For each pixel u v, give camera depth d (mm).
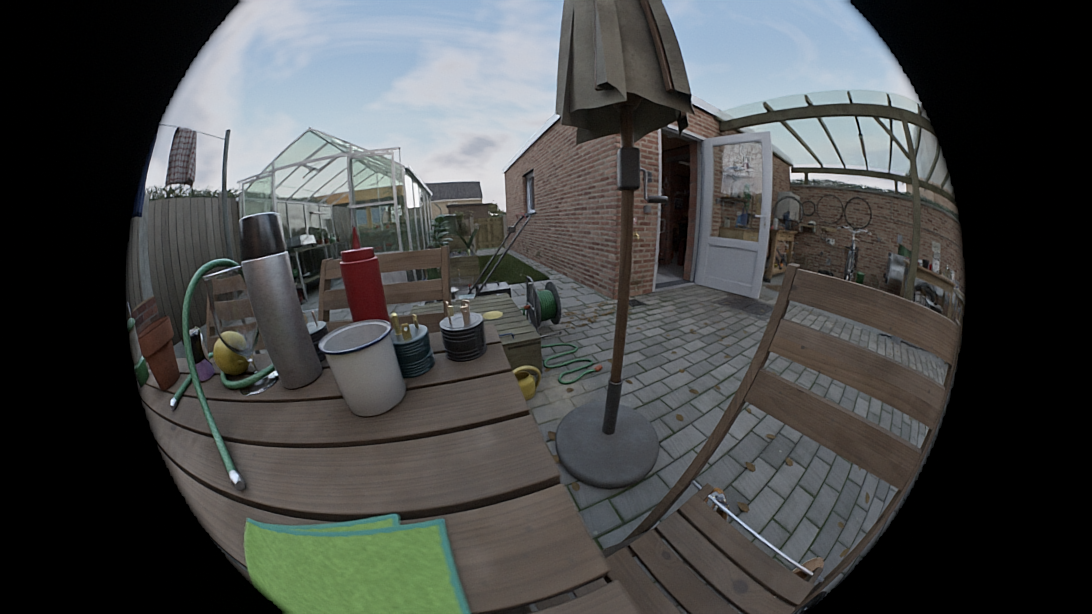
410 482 150
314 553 62
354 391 200
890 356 833
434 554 96
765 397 309
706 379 1247
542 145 4103
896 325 140
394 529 106
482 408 243
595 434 883
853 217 2704
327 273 612
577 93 520
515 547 109
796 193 3899
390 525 109
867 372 171
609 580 216
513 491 154
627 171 598
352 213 2446
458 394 264
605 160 2473
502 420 234
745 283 2570
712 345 1609
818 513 322
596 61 433
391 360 235
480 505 147
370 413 211
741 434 825
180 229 760
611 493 690
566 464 792
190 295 117
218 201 1377
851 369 198
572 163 3184
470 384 283
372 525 105
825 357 243
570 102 559
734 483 614
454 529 118
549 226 4305
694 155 2924
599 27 385
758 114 2113
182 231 799
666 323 2038
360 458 162
